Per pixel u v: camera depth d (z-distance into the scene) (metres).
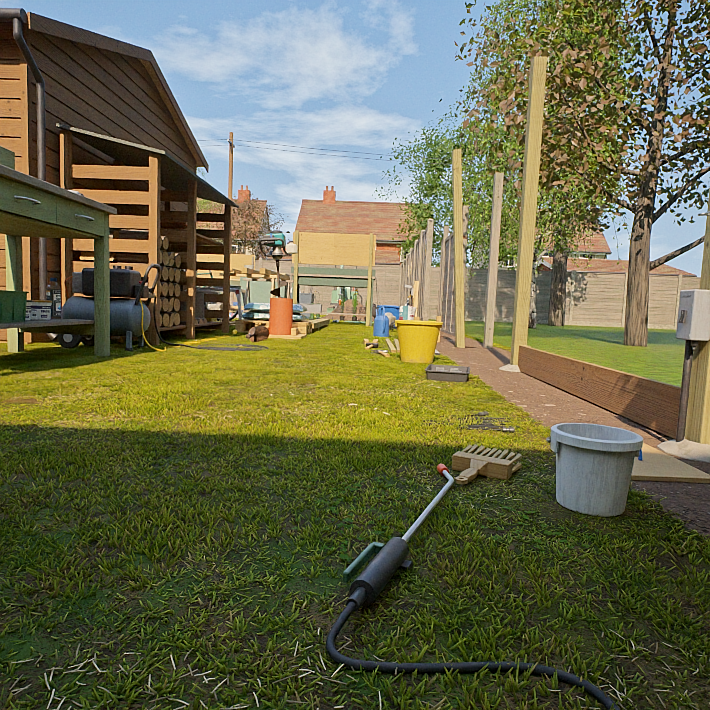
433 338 3.518
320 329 7.612
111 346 3.792
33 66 3.463
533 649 0.576
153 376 2.370
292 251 5.499
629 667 0.553
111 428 1.456
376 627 0.604
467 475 1.102
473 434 1.565
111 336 3.966
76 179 4.042
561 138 6.110
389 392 2.239
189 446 1.314
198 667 0.524
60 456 1.190
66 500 0.938
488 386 2.562
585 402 2.223
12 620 0.584
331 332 6.863
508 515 0.952
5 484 1.004
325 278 9.667
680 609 0.655
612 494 0.955
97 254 3.119
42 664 0.521
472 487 1.093
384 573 0.663
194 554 0.759
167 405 1.783
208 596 0.653
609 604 0.659
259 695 0.492
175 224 4.966
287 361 3.312
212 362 3.094
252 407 1.796
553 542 0.837
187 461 1.192
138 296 3.519
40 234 3.010
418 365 3.301
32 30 3.561
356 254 9.574
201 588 0.664
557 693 0.510
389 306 8.928
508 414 1.884
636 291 6.671
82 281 3.521
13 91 3.532
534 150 3.204
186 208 6.560
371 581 0.632
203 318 5.343
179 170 4.332
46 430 1.408
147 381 2.259
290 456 1.249
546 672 0.530
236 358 3.284
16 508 0.891
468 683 0.519
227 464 1.174
